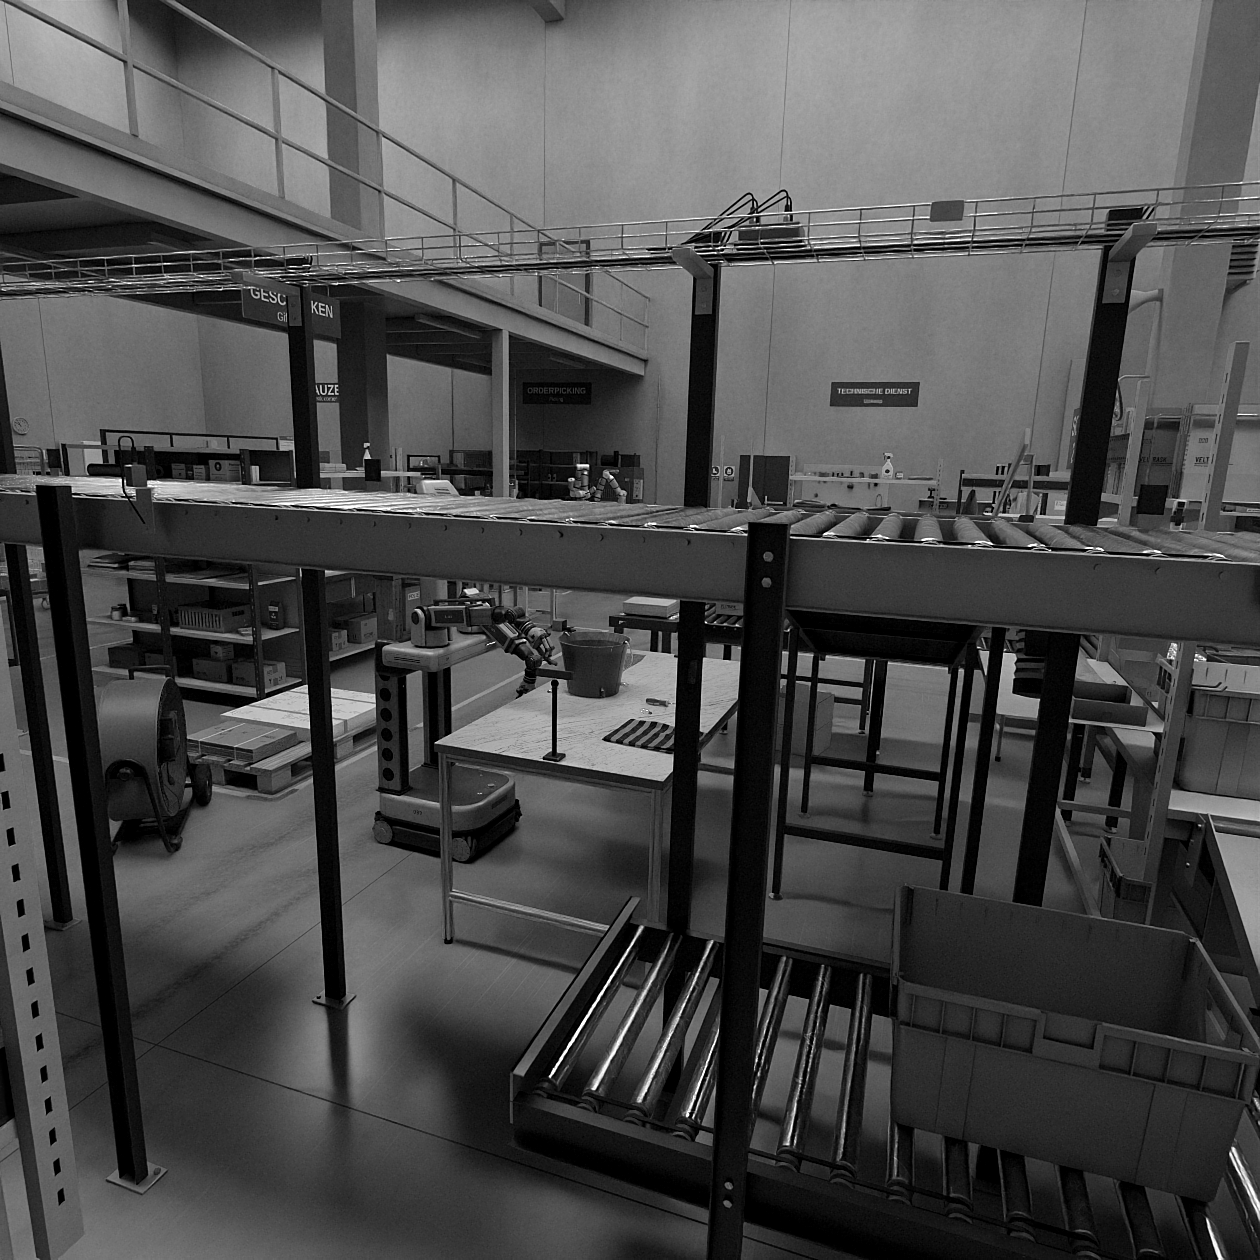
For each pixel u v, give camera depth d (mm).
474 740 2981
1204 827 2216
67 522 1722
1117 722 2380
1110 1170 1498
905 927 1903
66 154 5143
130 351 17416
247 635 5771
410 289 8599
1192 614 1131
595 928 2863
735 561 1324
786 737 3343
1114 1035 1427
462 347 13900
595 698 3548
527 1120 1683
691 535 1340
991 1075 1525
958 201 1566
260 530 1621
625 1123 1604
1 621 1019
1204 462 2994
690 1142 1563
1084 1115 1488
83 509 1763
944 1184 1502
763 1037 1847
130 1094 2005
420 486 3600
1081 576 1167
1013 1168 1520
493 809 3825
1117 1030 1424
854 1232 1485
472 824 3717
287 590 6035
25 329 15371
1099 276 1691
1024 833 1939
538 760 2806
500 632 3806
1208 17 7328
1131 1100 1454
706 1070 1742
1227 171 7431
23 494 1775
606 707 3424
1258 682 2623
